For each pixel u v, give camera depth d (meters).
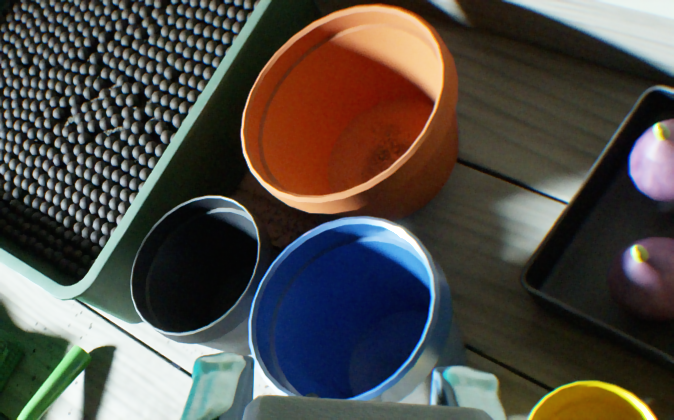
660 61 0.740
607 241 0.740
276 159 0.850
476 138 0.830
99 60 1.018
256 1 0.937
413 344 0.785
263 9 0.866
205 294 0.892
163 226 0.857
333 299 0.787
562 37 0.791
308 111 0.875
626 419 0.683
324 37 0.852
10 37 1.097
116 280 0.880
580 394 0.676
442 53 0.769
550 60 0.821
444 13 0.872
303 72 0.863
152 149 0.933
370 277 0.778
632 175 0.720
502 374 0.750
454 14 0.863
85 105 0.997
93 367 0.950
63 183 0.977
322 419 0.148
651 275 0.668
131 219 0.857
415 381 0.685
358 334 0.808
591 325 0.706
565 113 0.798
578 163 0.778
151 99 0.969
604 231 0.744
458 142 0.832
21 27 1.095
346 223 0.740
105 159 0.959
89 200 0.952
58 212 0.964
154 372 0.912
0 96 1.070
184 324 0.864
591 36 0.765
